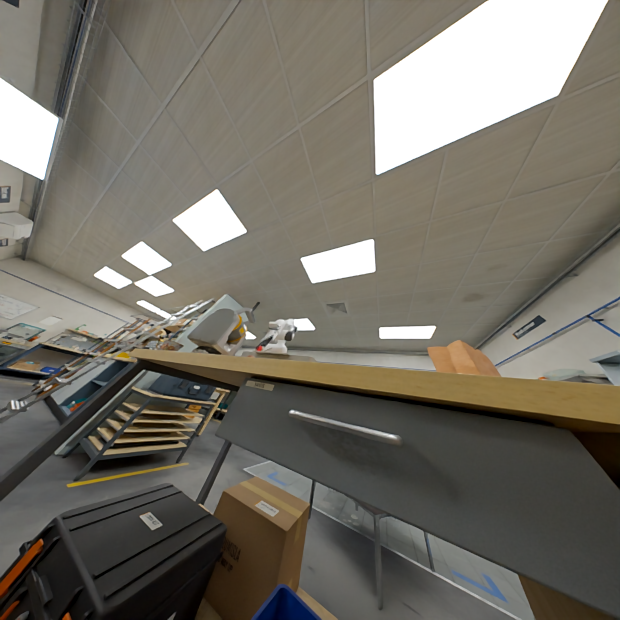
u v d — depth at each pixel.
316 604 0.467
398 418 0.195
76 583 0.289
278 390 0.286
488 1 0.738
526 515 0.122
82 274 4.059
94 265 3.549
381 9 0.800
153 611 0.301
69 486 0.915
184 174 1.620
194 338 0.615
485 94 0.932
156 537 0.392
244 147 1.349
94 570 0.304
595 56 0.794
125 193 1.927
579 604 0.190
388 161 1.245
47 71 1.155
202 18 0.911
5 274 3.602
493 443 0.155
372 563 0.875
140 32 0.988
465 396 0.169
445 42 0.832
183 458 1.556
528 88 0.891
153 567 0.329
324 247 2.014
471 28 0.792
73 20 0.940
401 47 0.870
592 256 1.422
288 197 1.610
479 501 0.134
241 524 0.504
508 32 0.783
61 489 0.883
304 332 4.383
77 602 0.271
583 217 1.302
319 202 1.590
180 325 3.282
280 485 1.475
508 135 1.040
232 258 2.504
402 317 2.926
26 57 1.053
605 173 1.091
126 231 2.464
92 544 0.346
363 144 1.201
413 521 0.138
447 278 2.040
